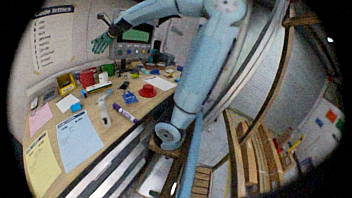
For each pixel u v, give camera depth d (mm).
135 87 476
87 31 311
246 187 761
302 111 1185
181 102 252
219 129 1724
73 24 185
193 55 187
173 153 371
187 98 240
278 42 1032
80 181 100
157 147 378
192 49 191
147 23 460
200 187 570
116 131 239
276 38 1012
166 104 1029
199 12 147
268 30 158
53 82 238
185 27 1486
